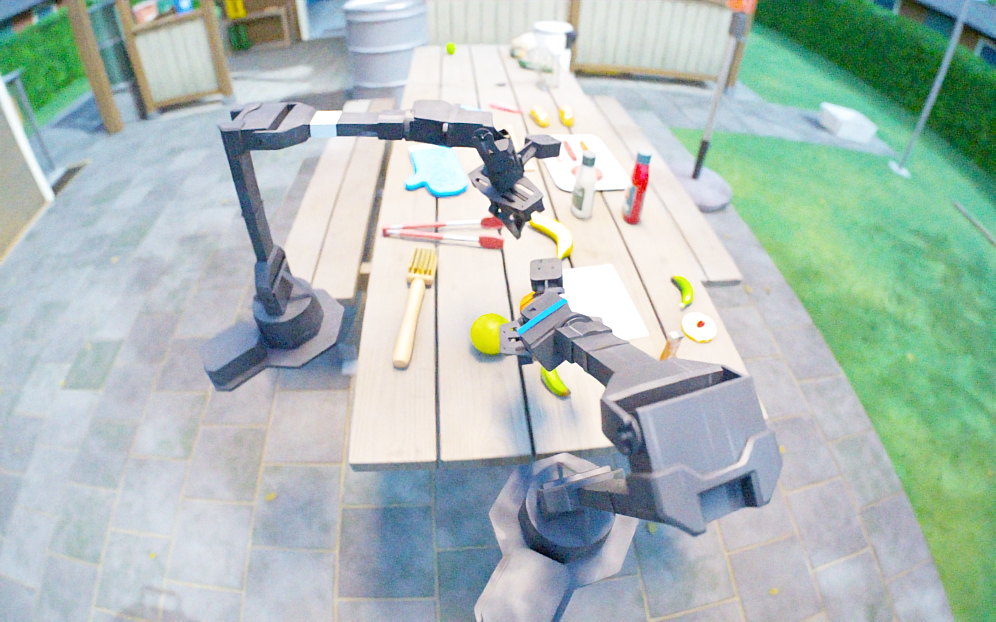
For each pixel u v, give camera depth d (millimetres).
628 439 263
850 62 6284
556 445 719
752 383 272
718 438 257
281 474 1388
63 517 1125
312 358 812
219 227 2329
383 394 775
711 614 1102
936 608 966
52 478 1218
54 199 2674
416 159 1298
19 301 1866
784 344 1848
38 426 1360
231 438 1460
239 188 616
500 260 1027
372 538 1267
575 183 1106
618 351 379
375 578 1180
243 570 1144
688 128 3411
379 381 793
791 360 1784
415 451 703
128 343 1722
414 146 1356
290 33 5250
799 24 7273
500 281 979
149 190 2651
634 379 307
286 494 1340
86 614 916
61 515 1128
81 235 2304
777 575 1165
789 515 1306
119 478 1282
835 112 3900
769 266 2224
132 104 3543
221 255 2157
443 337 868
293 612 1079
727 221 2492
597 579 559
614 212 1176
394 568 1207
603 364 358
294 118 557
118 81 3349
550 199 1225
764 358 1792
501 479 1427
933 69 4549
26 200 2335
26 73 4299
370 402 762
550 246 1067
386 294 943
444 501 1367
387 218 1129
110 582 1018
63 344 1682
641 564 1228
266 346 822
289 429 1509
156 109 3565
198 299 1933
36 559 984
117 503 1216
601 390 794
